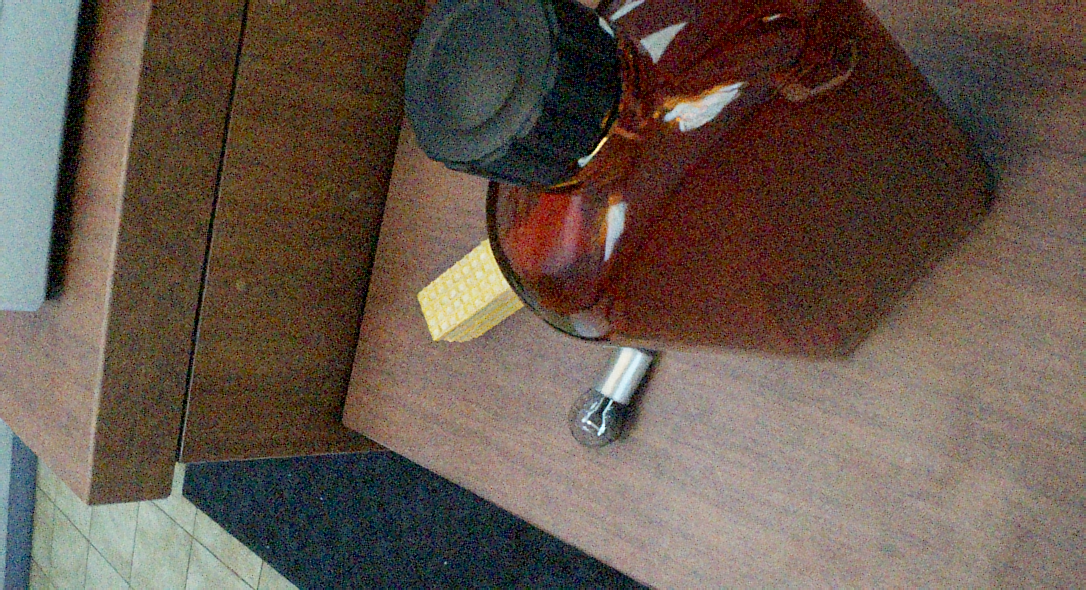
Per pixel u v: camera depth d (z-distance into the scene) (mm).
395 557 1586
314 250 426
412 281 424
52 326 424
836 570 268
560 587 1290
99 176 370
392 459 1574
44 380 437
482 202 383
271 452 462
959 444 232
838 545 267
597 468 346
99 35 363
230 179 382
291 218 410
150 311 386
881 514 254
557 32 111
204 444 433
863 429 258
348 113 405
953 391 232
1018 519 218
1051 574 210
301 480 1802
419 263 419
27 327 454
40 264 395
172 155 361
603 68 119
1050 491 209
